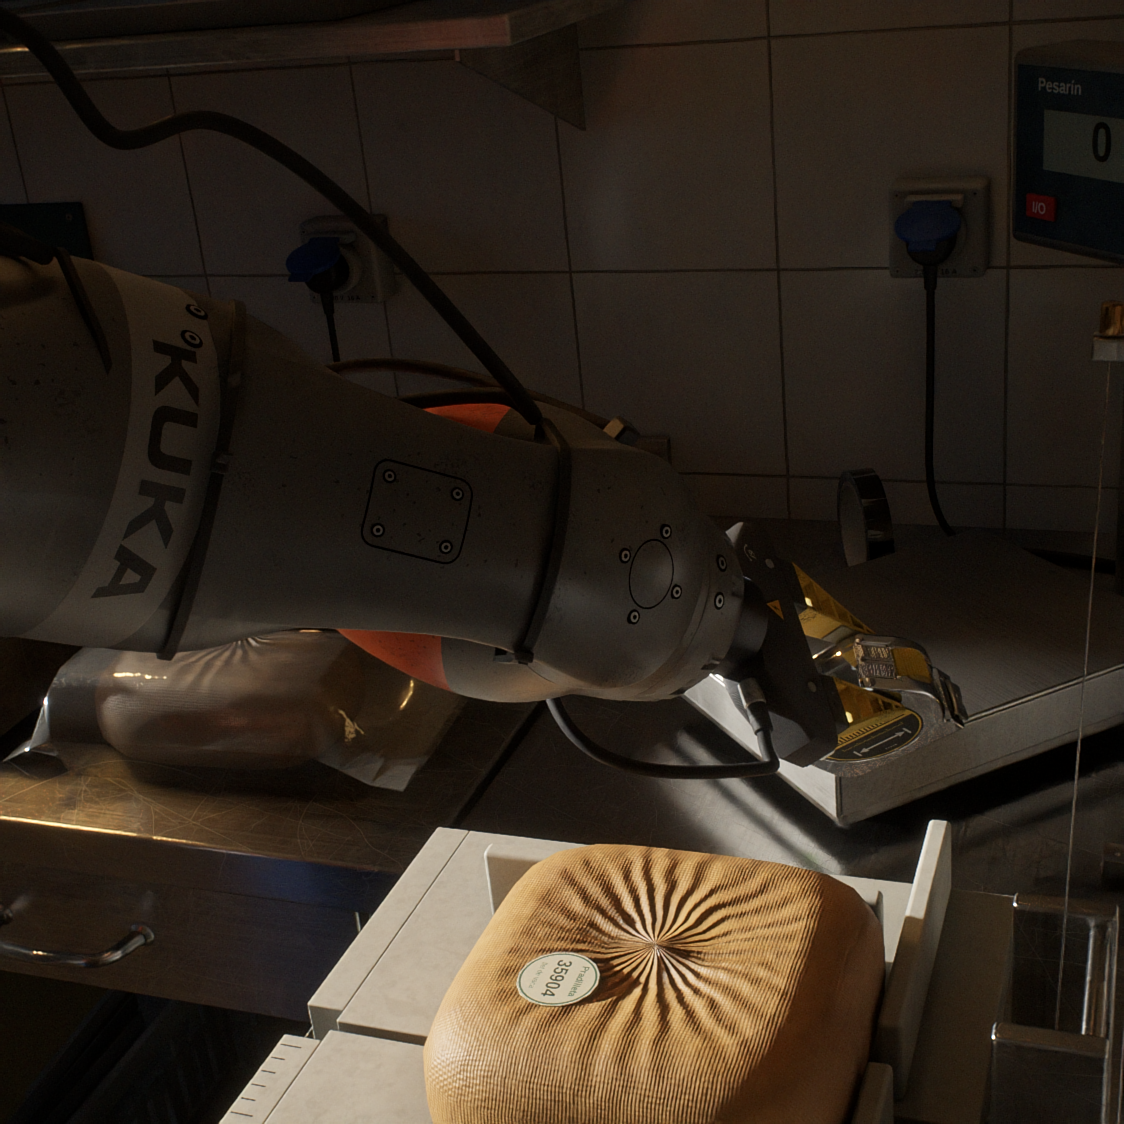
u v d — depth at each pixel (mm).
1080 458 1417
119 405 515
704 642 730
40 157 1655
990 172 1344
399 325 1594
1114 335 554
